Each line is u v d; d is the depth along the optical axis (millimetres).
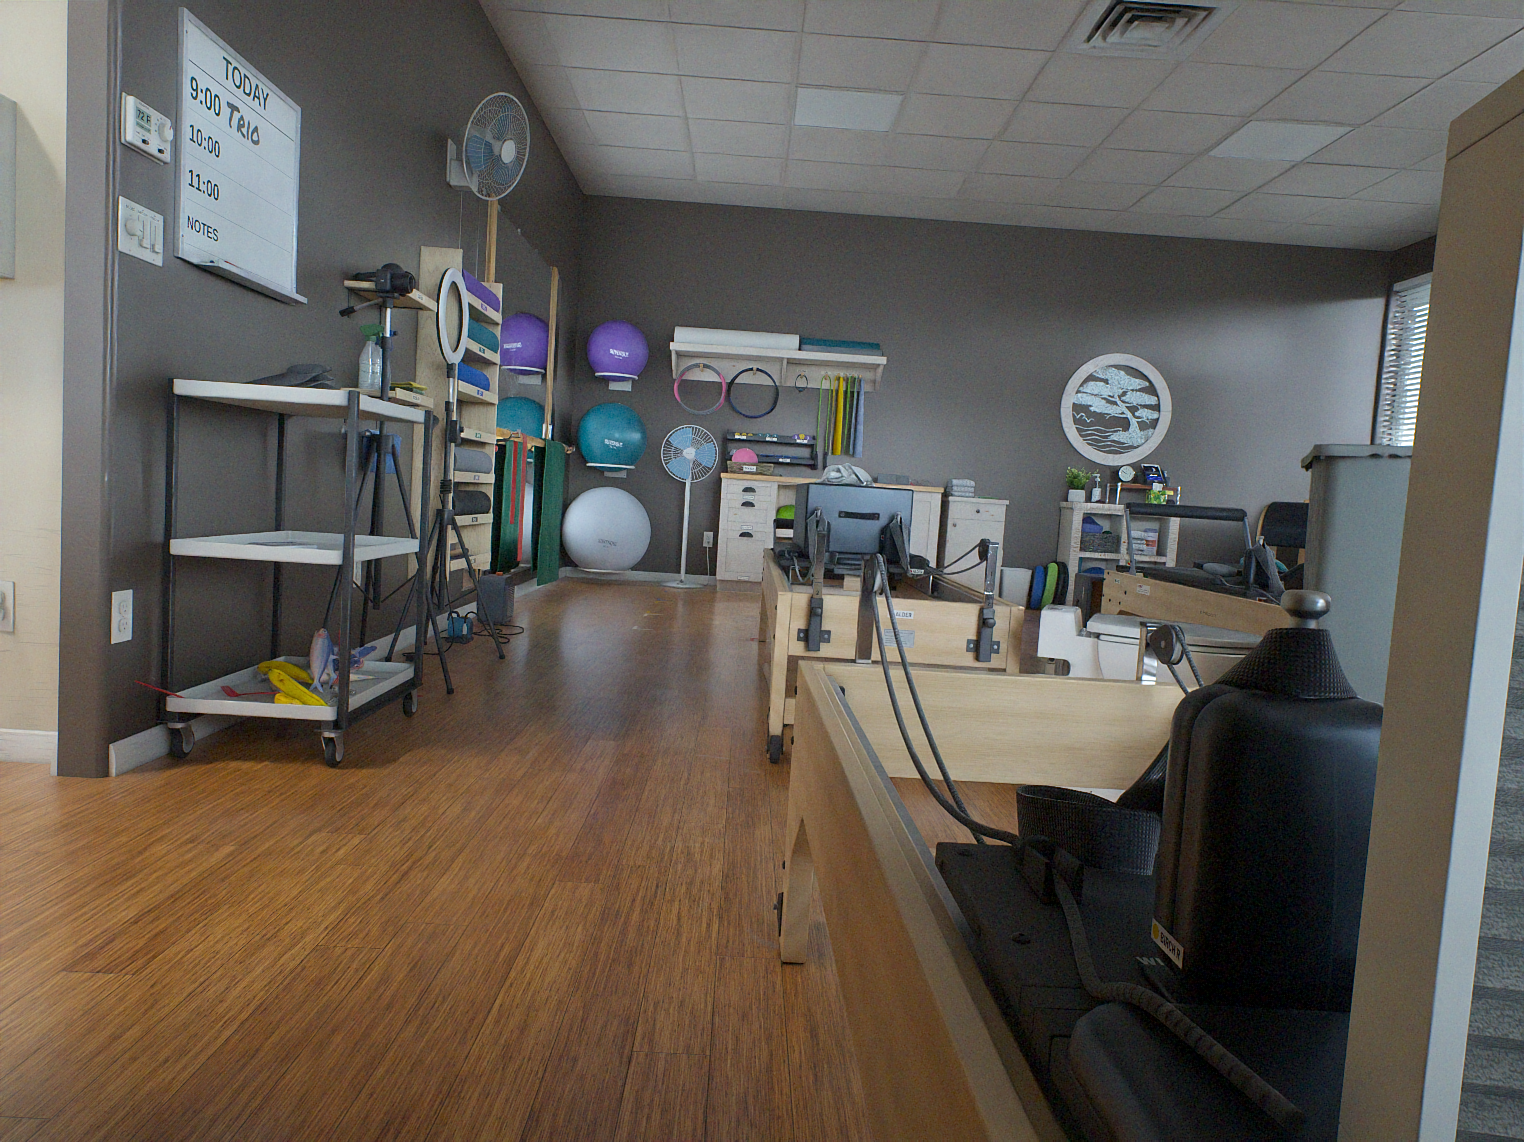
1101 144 6074
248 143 2733
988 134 6044
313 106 3126
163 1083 1195
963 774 1628
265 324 2908
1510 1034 286
